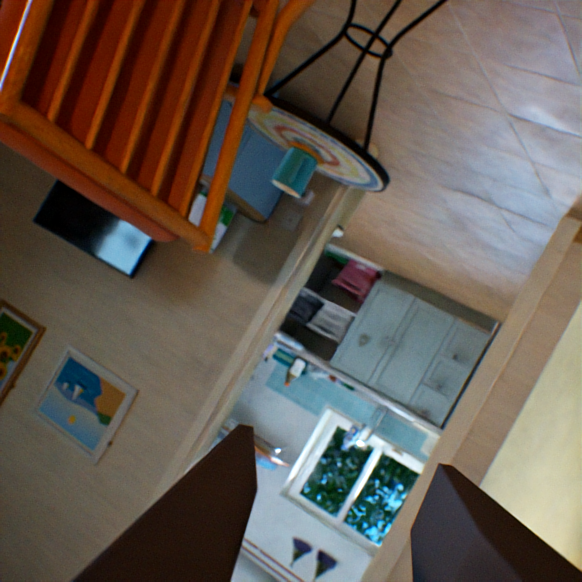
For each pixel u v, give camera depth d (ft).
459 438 11.151
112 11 4.981
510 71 8.395
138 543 0.214
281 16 6.174
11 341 15.015
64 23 4.693
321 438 25.036
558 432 12.509
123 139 5.164
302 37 10.499
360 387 22.307
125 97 5.137
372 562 11.181
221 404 12.865
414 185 14.027
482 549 0.264
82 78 4.836
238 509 0.244
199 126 5.760
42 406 14.274
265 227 13.502
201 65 5.711
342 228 13.931
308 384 25.267
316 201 13.245
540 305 11.272
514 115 9.323
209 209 5.742
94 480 13.422
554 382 11.505
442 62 9.032
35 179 16.047
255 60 5.983
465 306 22.049
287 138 7.038
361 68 10.422
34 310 15.052
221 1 5.828
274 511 24.529
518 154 10.324
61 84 4.558
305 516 24.087
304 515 24.108
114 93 5.056
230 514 0.240
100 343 14.200
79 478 13.555
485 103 9.434
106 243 13.803
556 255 11.343
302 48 10.857
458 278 19.236
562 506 14.273
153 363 13.622
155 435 13.195
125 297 14.271
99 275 14.659
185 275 13.881
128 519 12.944
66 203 14.456
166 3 5.361
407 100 10.606
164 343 13.649
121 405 13.597
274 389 25.695
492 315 21.289
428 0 7.933
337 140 6.310
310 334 25.702
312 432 24.773
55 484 13.718
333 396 24.811
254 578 22.553
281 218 13.425
